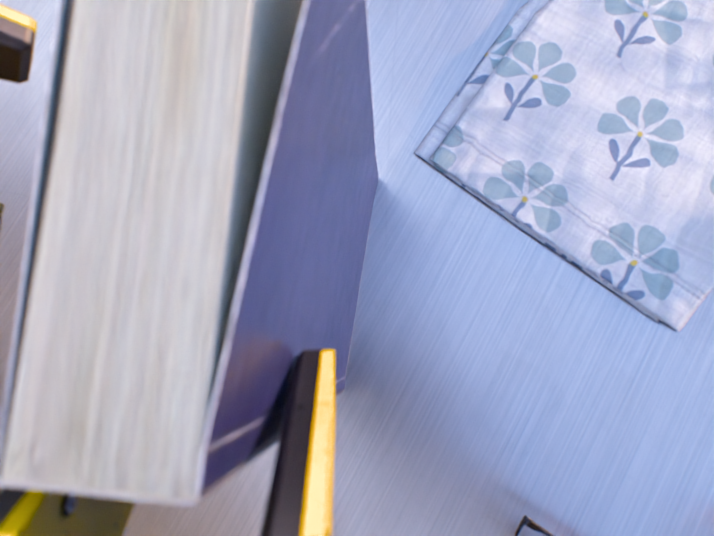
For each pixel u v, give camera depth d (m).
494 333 0.238
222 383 0.068
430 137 0.256
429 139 0.256
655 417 0.226
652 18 0.255
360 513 0.229
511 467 0.227
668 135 0.243
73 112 0.075
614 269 0.234
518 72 0.255
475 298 0.242
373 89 0.265
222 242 0.070
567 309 0.237
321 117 0.101
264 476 0.235
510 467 0.227
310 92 0.088
